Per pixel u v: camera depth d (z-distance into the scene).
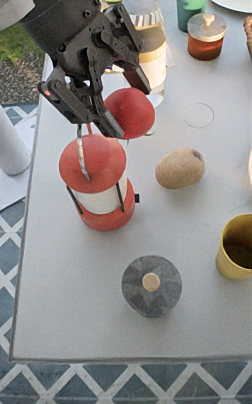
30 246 0.573
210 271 0.517
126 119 0.374
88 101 0.361
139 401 1.012
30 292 0.534
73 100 0.323
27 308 0.521
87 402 1.026
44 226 0.588
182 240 0.547
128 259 0.542
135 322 0.493
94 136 0.459
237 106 0.666
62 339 0.493
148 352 0.470
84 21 0.296
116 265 0.540
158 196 0.591
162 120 0.670
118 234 0.565
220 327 0.475
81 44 0.326
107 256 0.549
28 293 0.533
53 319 0.509
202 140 0.636
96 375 1.064
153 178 0.609
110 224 0.539
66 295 0.525
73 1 0.285
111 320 0.499
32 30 0.302
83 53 0.325
